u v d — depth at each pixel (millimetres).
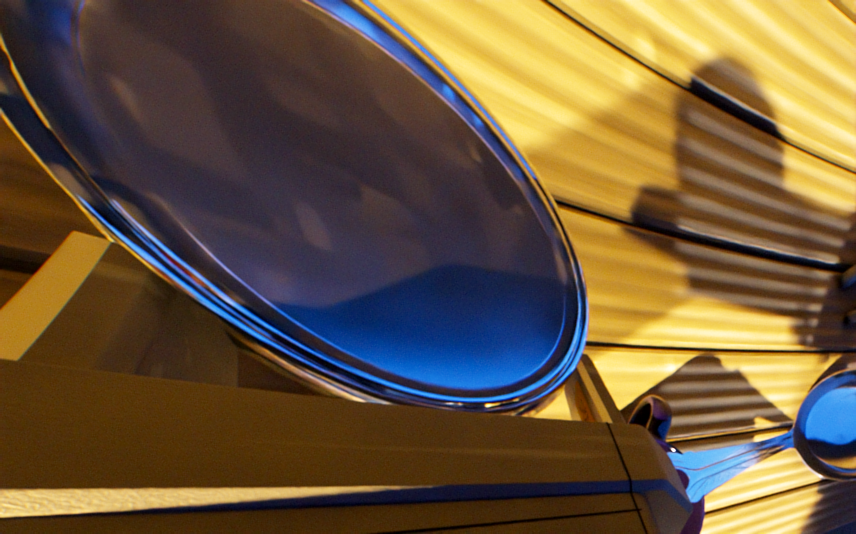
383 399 108
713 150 307
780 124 339
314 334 100
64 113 84
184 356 94
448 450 78
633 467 96
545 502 82
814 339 416
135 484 59
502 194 114
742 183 327
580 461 90
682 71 287
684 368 327
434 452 76
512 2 232
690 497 259
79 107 85
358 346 103
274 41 94
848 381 415
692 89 297
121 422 63
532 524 78
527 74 238
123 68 87
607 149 265
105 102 86
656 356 309
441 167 107
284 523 63
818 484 480
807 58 343
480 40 227
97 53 86
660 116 281
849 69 370
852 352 496
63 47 84
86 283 90
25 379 63
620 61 263
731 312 344
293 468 66
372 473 70
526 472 82
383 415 77
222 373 105
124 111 87
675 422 332
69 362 77
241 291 94
